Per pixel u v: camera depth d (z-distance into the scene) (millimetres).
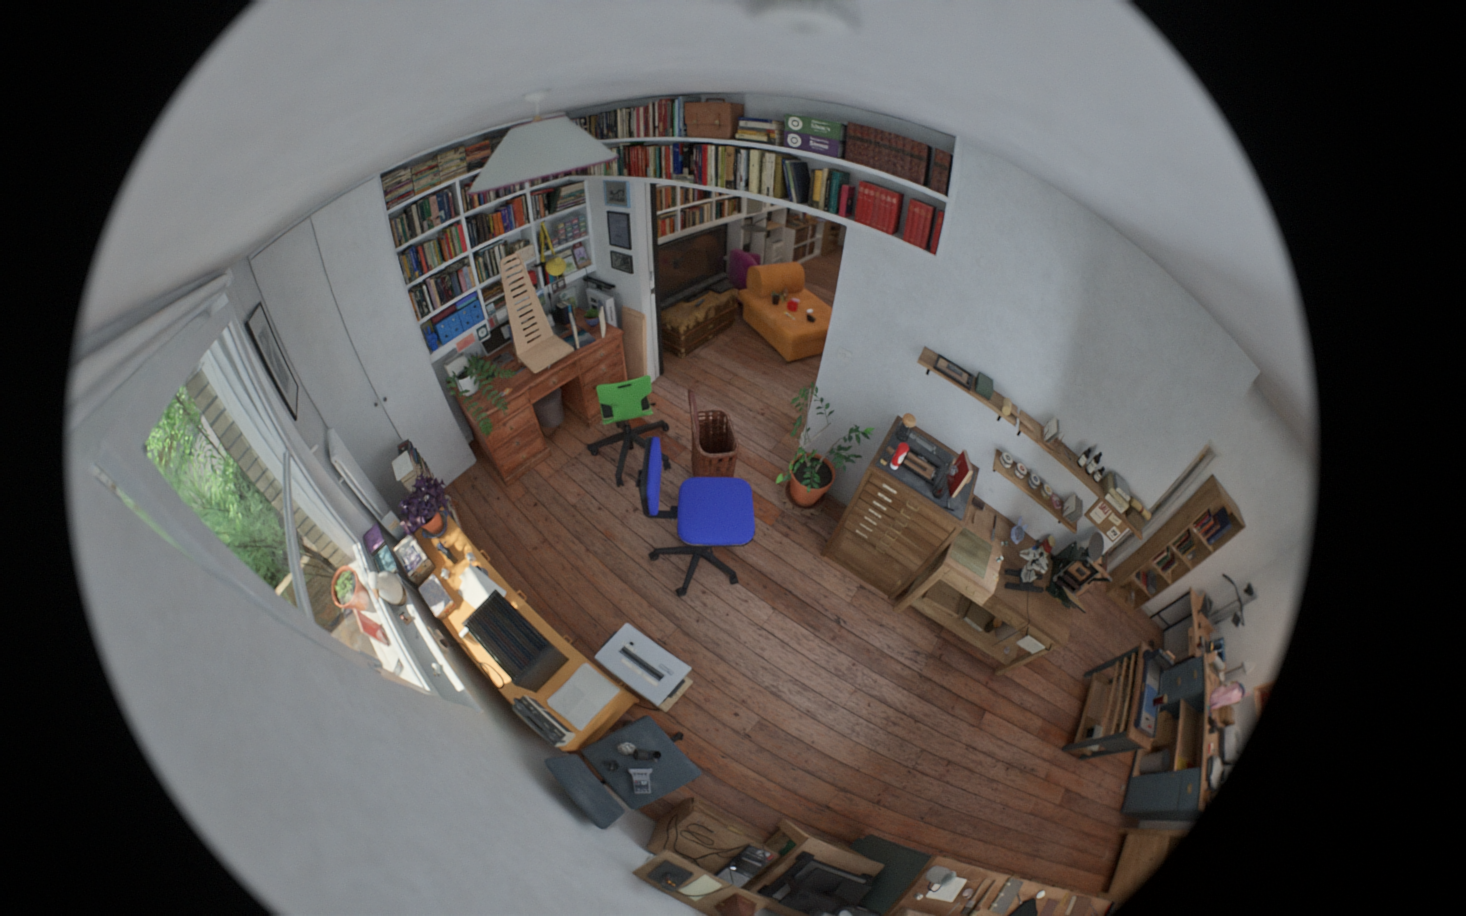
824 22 164
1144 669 783
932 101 465
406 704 768
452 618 1745
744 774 1699
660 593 2554
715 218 4194
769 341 4239
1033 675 1739
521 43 251
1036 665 1790
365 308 1726
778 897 696
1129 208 255
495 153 831
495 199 2164
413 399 2422
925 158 1054
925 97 455
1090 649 1657
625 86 1029
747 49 419
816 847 934
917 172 1133
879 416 2335
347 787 239
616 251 3020
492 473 3189
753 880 913
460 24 127
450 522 2156
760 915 608
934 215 1307
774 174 1614
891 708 1895
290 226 908
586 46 349
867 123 1206
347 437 2015
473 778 707
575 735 1406
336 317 1563
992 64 138
